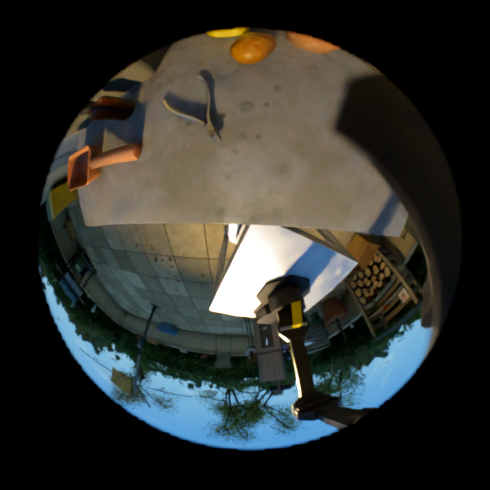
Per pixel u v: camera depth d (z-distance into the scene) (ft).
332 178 0.501
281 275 1.342
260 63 0.176
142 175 0.436
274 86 0.267
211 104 0.311
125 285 5.353
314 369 6.884
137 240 3.723
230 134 0.398
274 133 0.401
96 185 0.376
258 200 0.556
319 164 0.468
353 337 5.754
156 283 5.044
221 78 0.231
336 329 6.668
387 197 0.533
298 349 0.889
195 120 0.328
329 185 0.520
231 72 0.212
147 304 6.423
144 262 4.309
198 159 0.442
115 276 4.934
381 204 0.564
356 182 0.502
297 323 1.124
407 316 1.528
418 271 2.390
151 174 0.443
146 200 0.506
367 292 4.023
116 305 7.156
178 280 4.890
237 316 6.793
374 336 2.679
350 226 0.649
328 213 0.600
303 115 0.346
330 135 0.386
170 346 7.343
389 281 3.392
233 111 0.341
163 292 5.439
